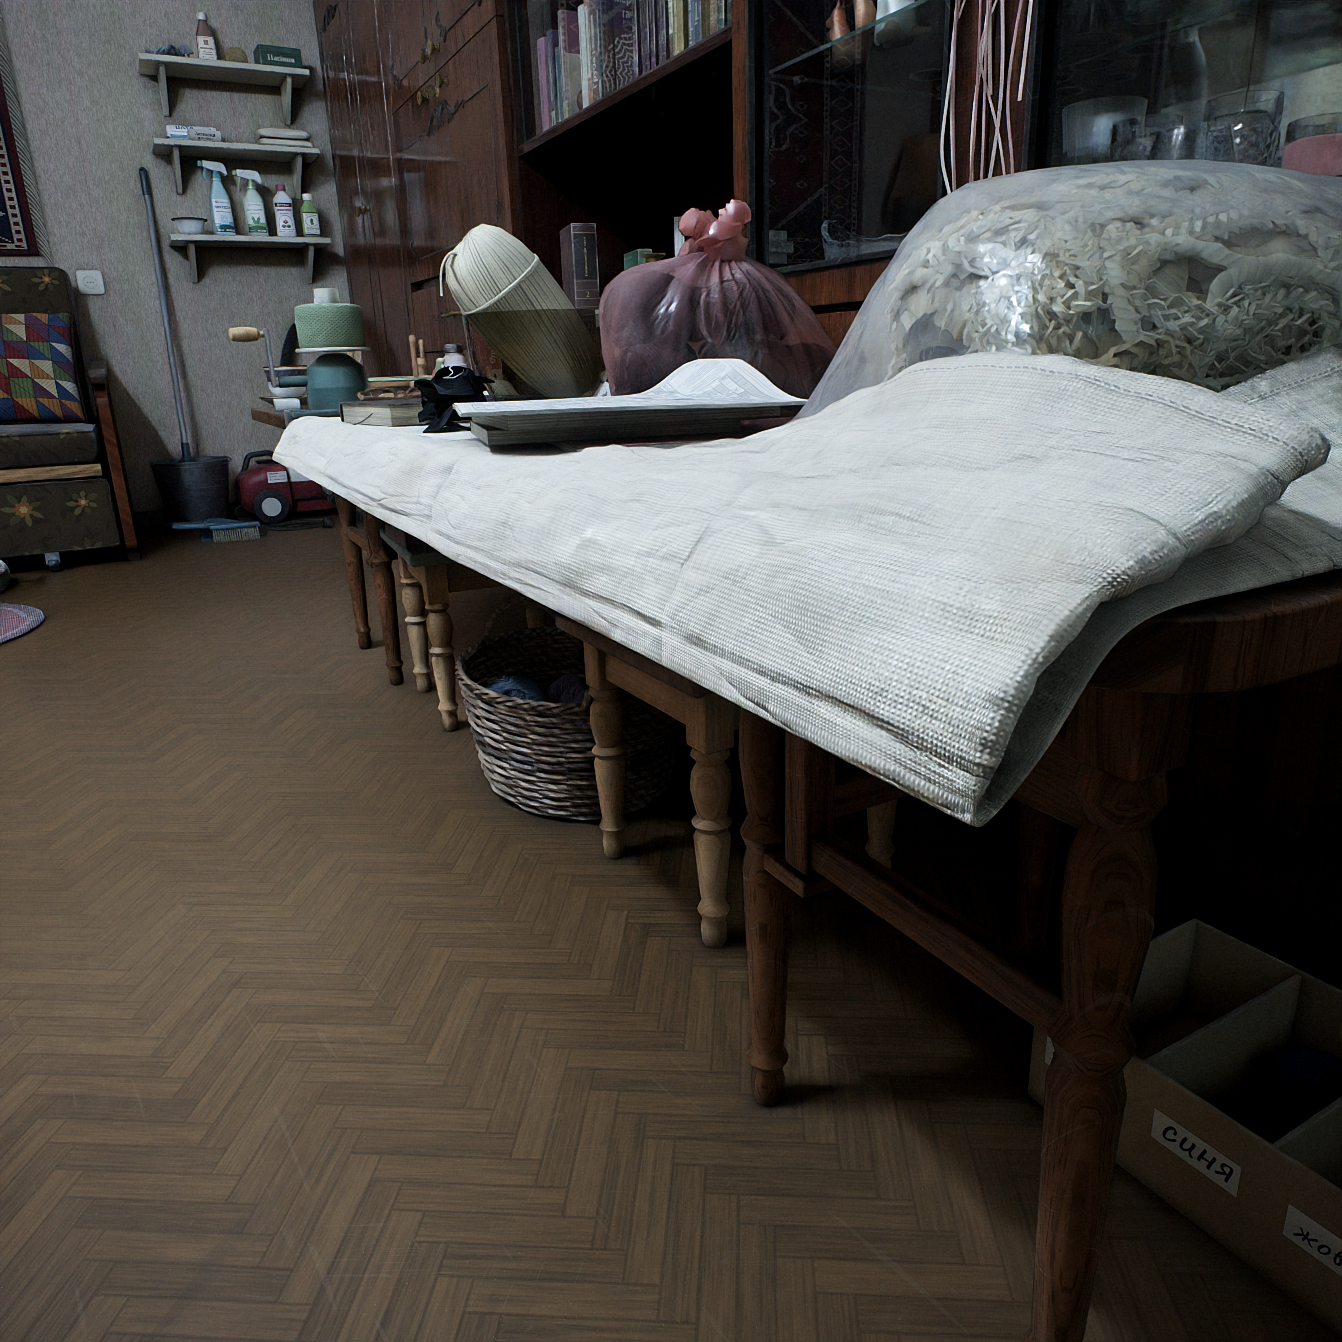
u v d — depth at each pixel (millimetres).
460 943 997
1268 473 262
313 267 3906
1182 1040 689
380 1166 722
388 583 1748
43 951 1008
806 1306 605
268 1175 718
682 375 897
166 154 3568
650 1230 662
